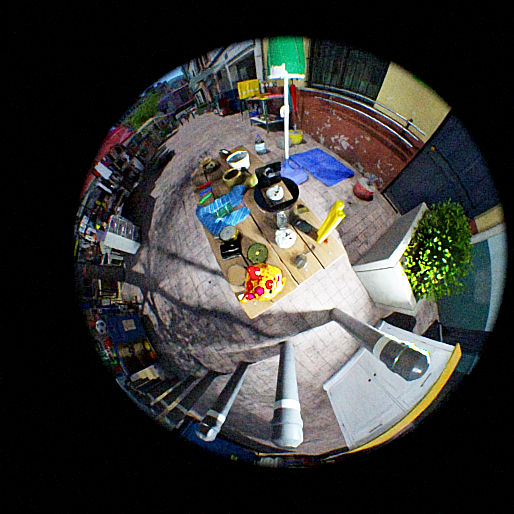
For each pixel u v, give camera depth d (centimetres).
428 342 29.2
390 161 84.5
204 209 45.5
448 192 40.5
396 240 67.6
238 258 41.8
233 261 41.6
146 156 133.6
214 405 23.5
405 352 18.4
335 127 106.0
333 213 27.8
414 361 12.7
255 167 52.4
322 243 43.3
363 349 81.5
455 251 25.0
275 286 21.3
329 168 135.5
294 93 76.0
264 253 39.3
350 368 74.1
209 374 69.1
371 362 61.7
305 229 43.6
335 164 138.2
